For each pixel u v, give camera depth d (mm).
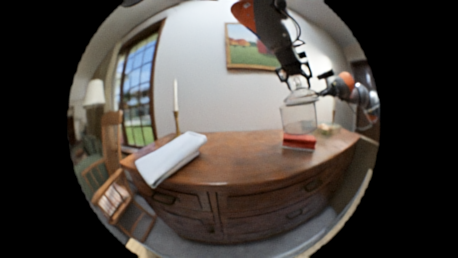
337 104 610
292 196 227
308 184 216
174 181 196
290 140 324
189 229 288
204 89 642
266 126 677
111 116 405
